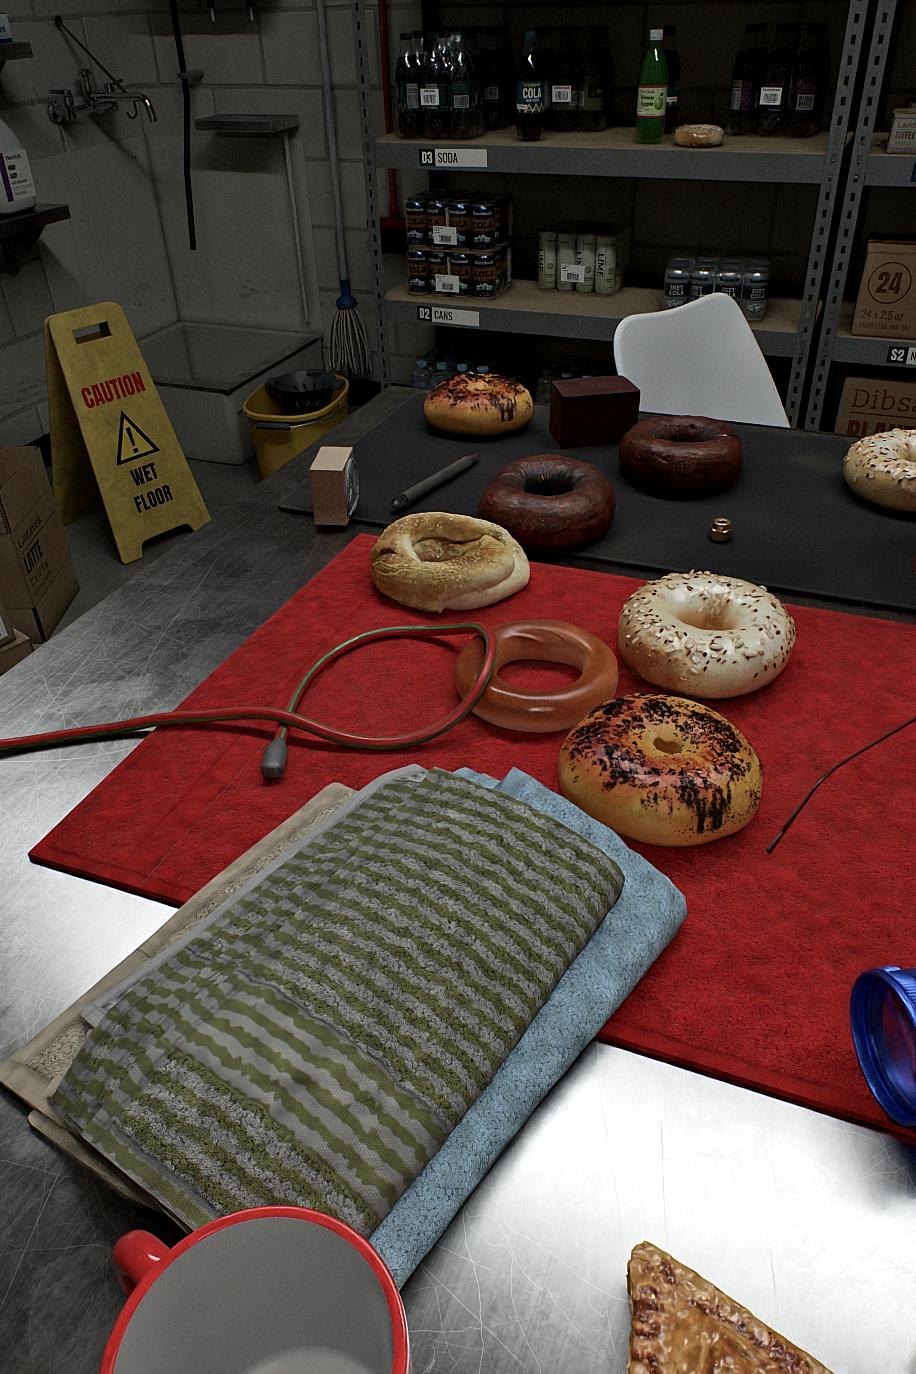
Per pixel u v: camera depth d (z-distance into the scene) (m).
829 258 2.818
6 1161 0.407
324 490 0.840
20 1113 0.424
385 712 0.639
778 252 2.876
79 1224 0.386
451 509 0.879
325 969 0.410
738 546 0.809
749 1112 0.415
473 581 0.719
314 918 0.434
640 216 2.959
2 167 2.672
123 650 0.715
